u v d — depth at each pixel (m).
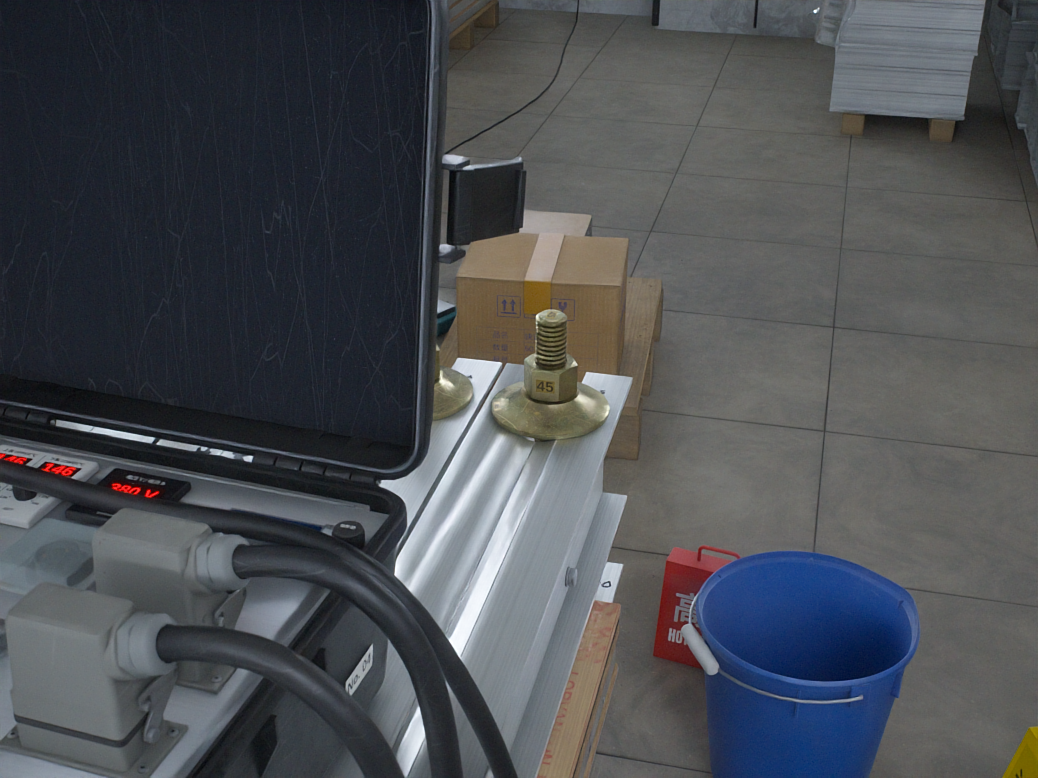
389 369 1.123
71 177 1.167
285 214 1.113
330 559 0.843
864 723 1.672
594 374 1.686
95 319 1.200
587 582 1.590
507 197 1.108
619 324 2.488
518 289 2.466
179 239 1.151
